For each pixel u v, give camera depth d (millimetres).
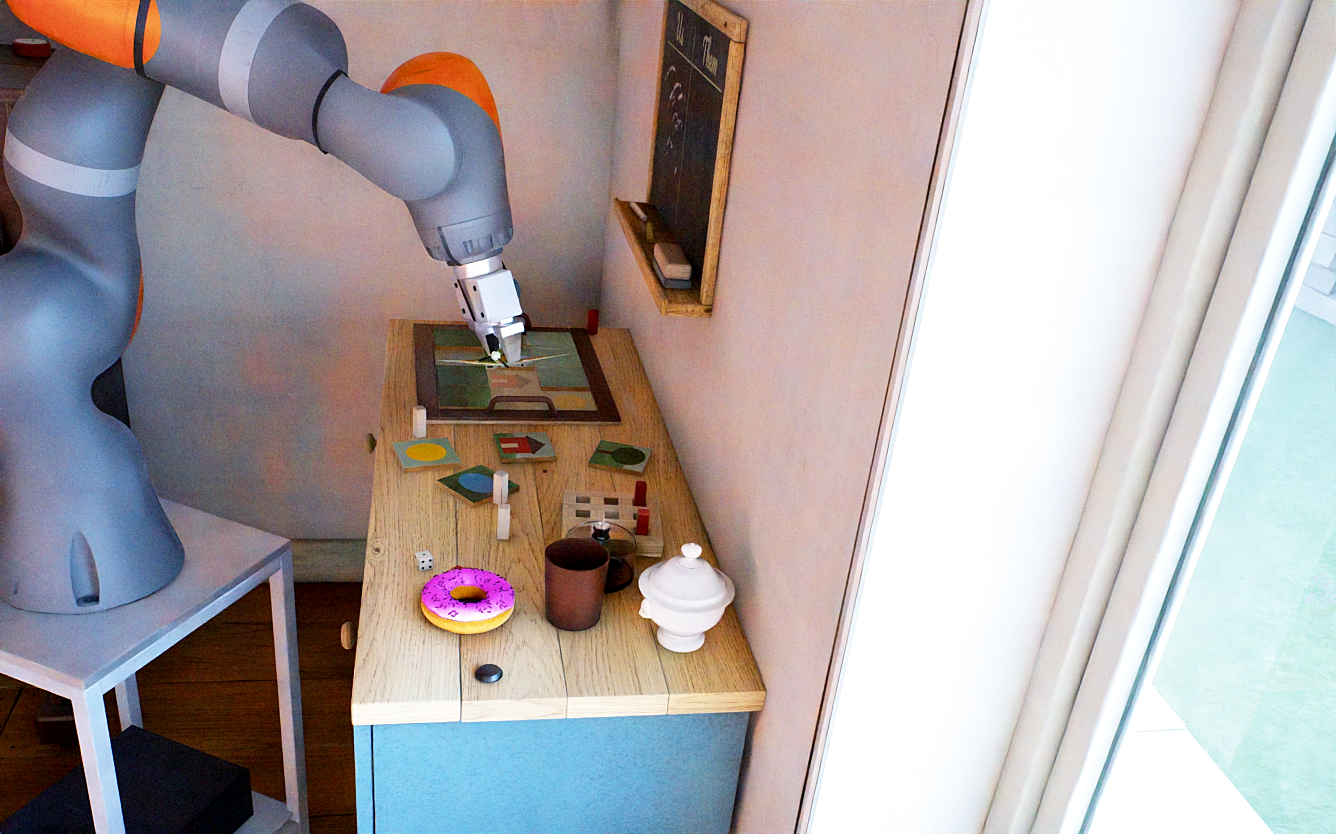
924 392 940
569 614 1324
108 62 1199
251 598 2730
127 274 1433
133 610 1536
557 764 1290
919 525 1005
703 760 1332
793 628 1198
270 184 2362
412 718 1205
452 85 1171
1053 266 907
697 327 1640
